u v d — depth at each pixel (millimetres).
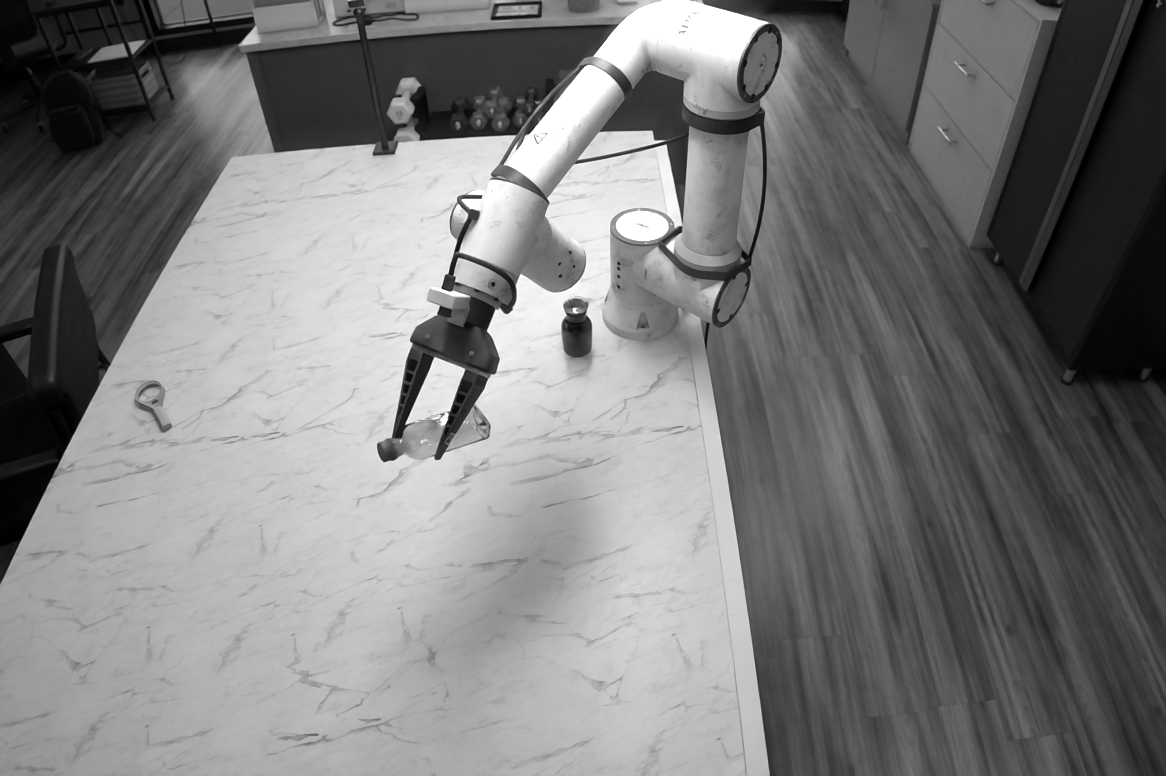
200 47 4884
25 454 1762
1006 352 2527
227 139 3849
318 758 953
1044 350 2527
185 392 1438
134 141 3942
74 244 3253
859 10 3924
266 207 1886
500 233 902
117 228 3318
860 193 3232
